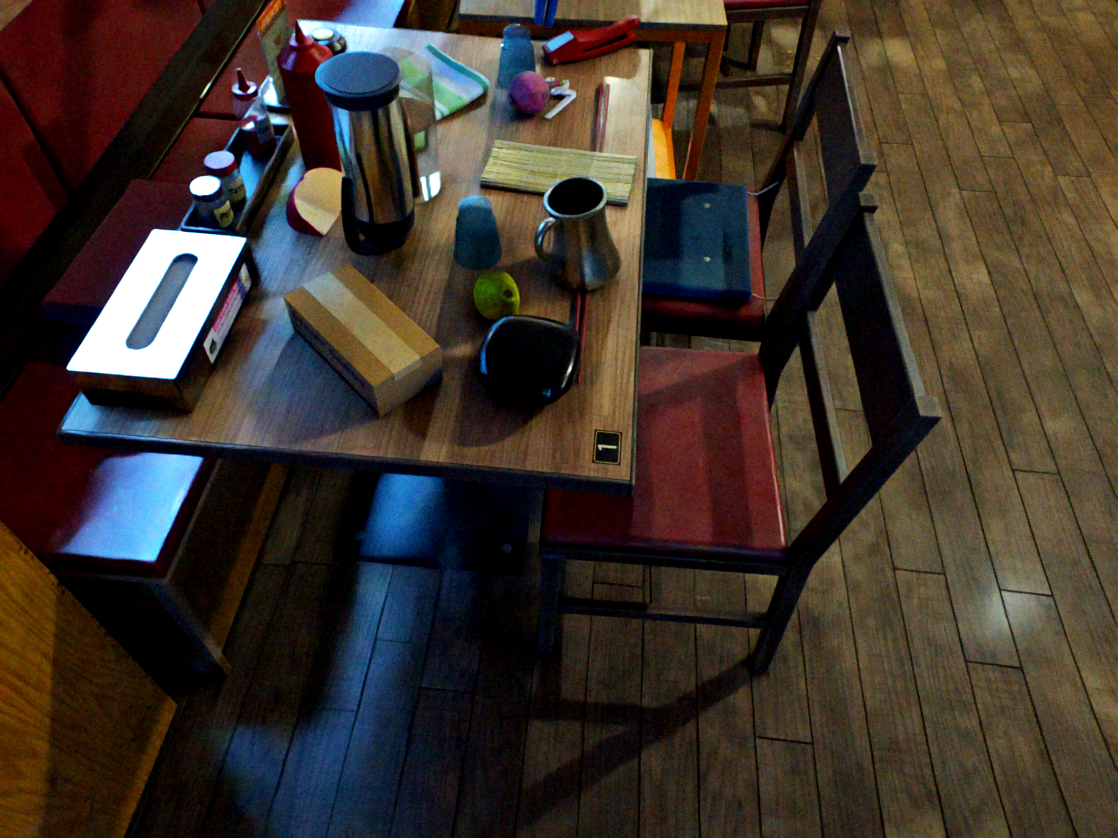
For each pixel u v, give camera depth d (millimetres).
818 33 3077
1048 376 2042
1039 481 1847
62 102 1543
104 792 1215
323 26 1649
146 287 1083
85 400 1049
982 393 2002
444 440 1024
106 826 1235
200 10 2027
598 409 1062
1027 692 1552
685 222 1653
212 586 1413
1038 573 1705
